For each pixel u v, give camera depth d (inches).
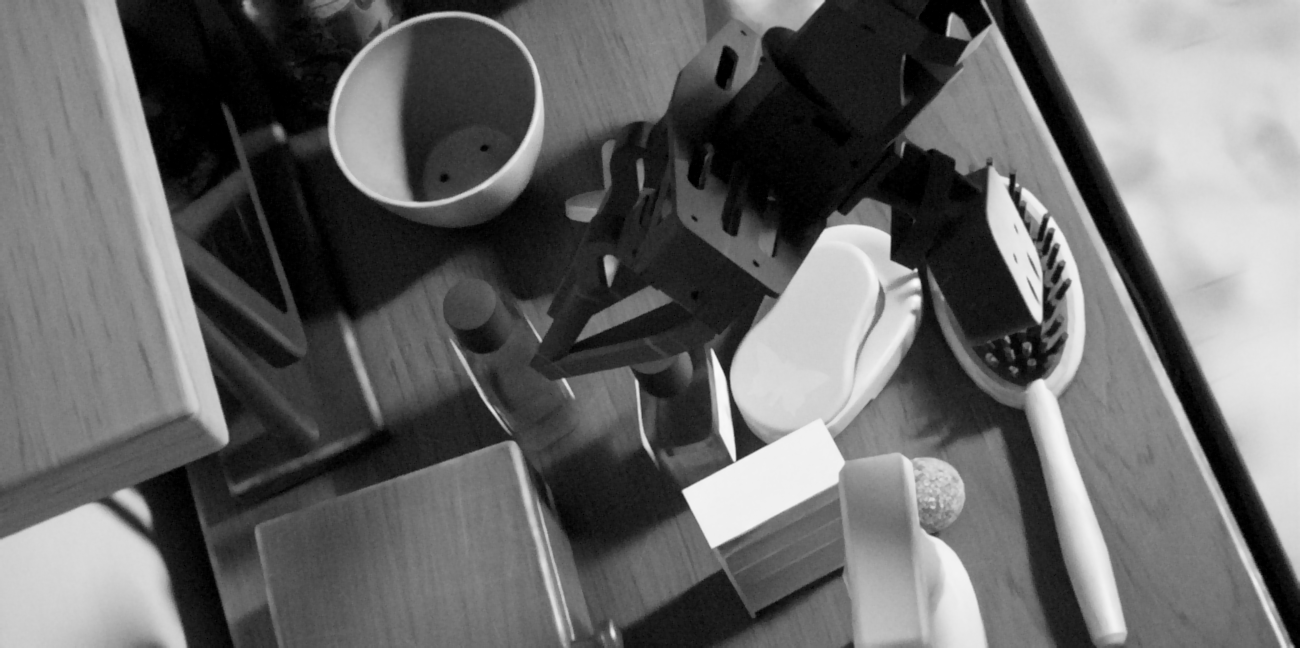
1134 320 39.47
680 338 30.03
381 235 43.18
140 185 19.68
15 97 20.25
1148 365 39.06
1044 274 38.79
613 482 40.25
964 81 41.94
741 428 40.15
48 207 19.69
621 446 40.48
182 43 41.86
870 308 38.84
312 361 41.61
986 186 30.05
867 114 28.19
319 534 37.52
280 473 40.92
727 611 38.89
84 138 19.90
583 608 38.77
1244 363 39.59
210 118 41.35
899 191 29.92
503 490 37.16
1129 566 37.74
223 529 41.44
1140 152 41.59
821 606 38.58
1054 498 37.92
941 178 29.69
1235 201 40.82
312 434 40.78
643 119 43.01
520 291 42.11
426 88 42.86
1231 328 39.89
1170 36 42.39
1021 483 38.70
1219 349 39.79
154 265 19.25
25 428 18.86
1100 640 36.80
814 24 28.63
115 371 18.89
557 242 42.35
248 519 41.42
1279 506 38.45
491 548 36.81
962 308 29.97
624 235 29.36
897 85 27.91
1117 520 38.10
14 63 20.40
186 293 19.78
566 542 39.36
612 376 41.05
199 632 42.69
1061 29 42.92
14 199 19.80
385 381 41.95
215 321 38.07
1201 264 40.48
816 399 38.75
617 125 43.07
